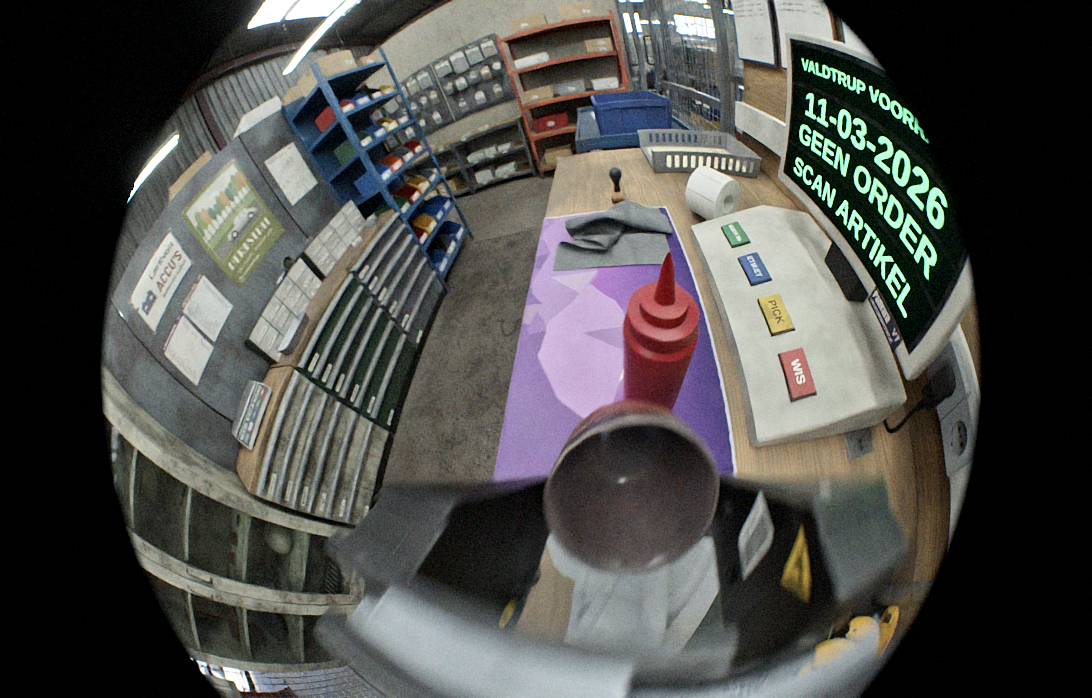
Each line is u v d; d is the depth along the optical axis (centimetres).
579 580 21.0
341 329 112.6
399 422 156.7
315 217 118.4
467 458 131.9
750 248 31.0
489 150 269.6
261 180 70.9
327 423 102.9
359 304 123.7
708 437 25.8
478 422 140.9
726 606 5.4
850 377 15.9
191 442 43.0
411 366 171.4
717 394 27.7
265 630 39.9
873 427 16.0
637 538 11.5
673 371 16.5
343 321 110.8
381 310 136.6
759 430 22.1
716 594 16.3
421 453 140.8
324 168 113.6
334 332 106.2
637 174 59.5
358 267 117.8
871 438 15.4
